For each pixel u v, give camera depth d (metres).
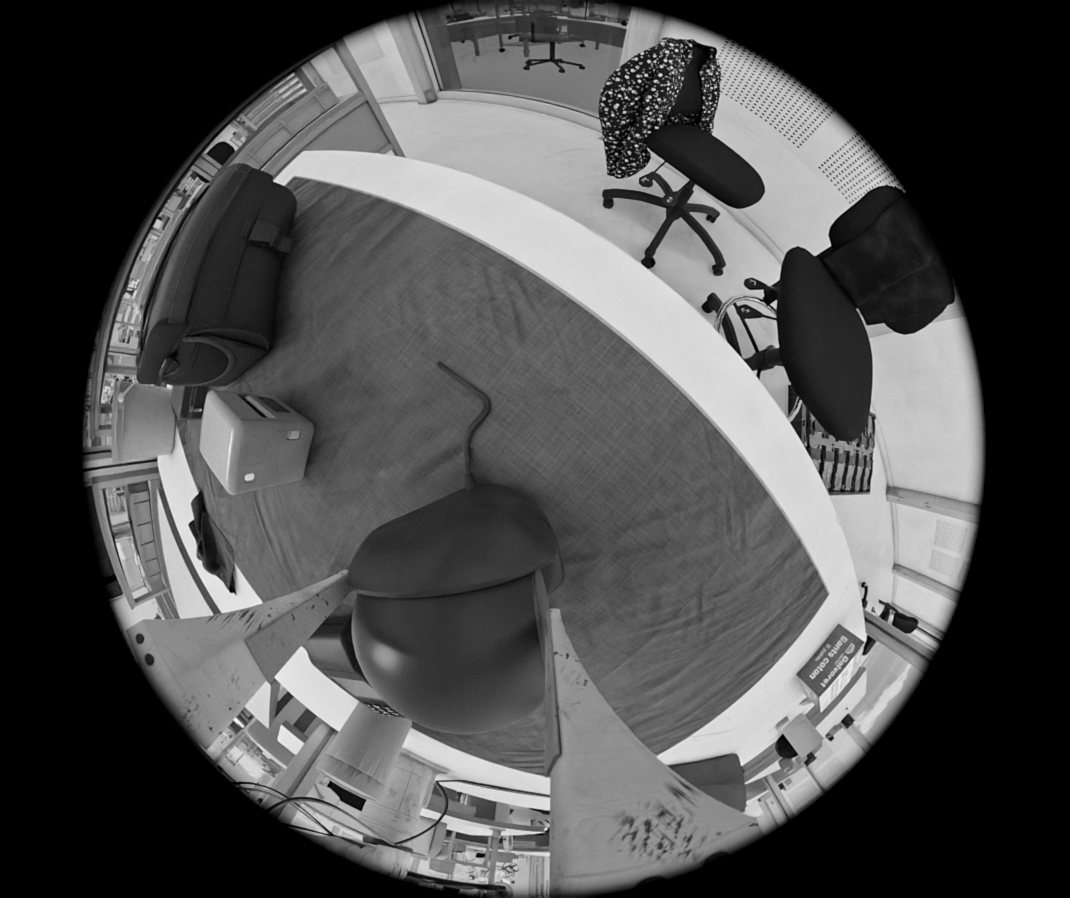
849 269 0.237
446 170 0.194
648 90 0.233
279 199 0.132
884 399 0.713
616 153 0.555
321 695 0.238
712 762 0.222
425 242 0.199
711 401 0.204
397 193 0.196
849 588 0.212
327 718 0.244
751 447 0.205
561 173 0.897
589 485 0.208
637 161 0.533
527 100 0.762
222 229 0.075
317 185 0.192
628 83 0.232
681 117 0.381
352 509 0.214
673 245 0.911
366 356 0.206
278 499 0.216
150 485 0.239
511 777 0.241
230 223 0.081
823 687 0.143
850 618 0.216
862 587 0.954
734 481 0.206
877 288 0.182
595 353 0.203
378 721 0.189
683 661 0.217
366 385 0.207
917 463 0.519
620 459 0.207
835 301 0.324
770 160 0.395
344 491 0.213
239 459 0.123
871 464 0.799
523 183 0.905
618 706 0.222
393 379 0.207
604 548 0.211
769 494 0.206
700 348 0.202
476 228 0.199
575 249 0.199
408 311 0.203
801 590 0.212
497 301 0.202
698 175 0.435
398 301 0.203
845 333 0.329
